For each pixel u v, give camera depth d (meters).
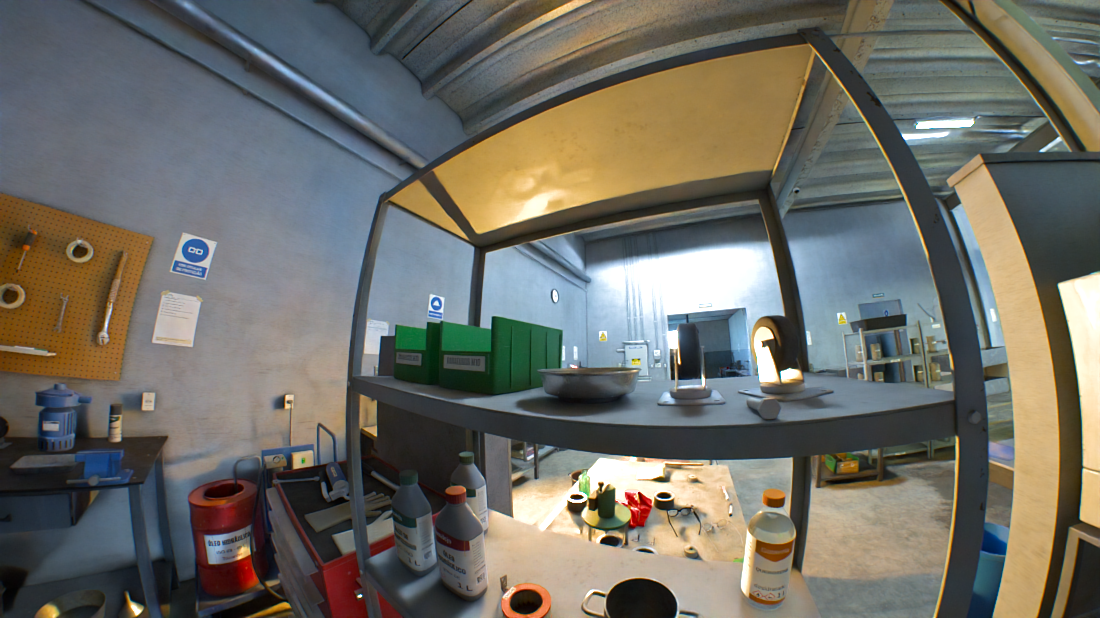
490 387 0.378
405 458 1.054
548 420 0.241
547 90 2.552
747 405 0.221
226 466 0.769
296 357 1.305
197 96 0.641
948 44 0.994
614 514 0.845
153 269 0.572
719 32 1.739
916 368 1.807
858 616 0.510
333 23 1.328
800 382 0.242
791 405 0.199
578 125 0.400
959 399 0.093
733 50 0.233
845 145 2.789
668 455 0.189
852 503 1.321
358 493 0.403
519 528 0.583
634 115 0.375
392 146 1.953
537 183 0.560
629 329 5.985
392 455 1.105
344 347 1.647
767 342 0.278
